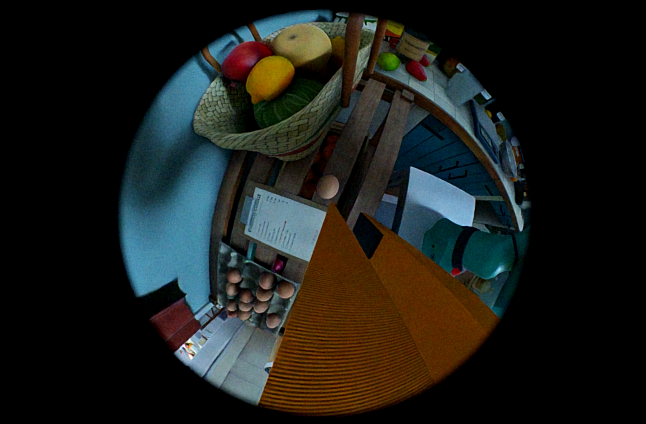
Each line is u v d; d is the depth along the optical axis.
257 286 0.294
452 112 0.211
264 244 0.295
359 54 0.075
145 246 0.086
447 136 0.334
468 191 0.545
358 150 0.268
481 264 0.131
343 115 0.582
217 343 0.502
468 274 1.116
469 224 0.316
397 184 0.437
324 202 0.282
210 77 0.090
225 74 0.078
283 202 0.283
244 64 0.073
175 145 0.116
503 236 0.096
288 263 0.300
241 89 0.139
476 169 0.344
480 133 0.178
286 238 0.290
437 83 0.198
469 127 0.208
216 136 0.091
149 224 0.098
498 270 0.090
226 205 0.297
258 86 0.097
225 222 0.304
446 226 0.283
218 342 0.518
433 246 0.294
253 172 0.284
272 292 0.275
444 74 0.179
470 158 0.327
